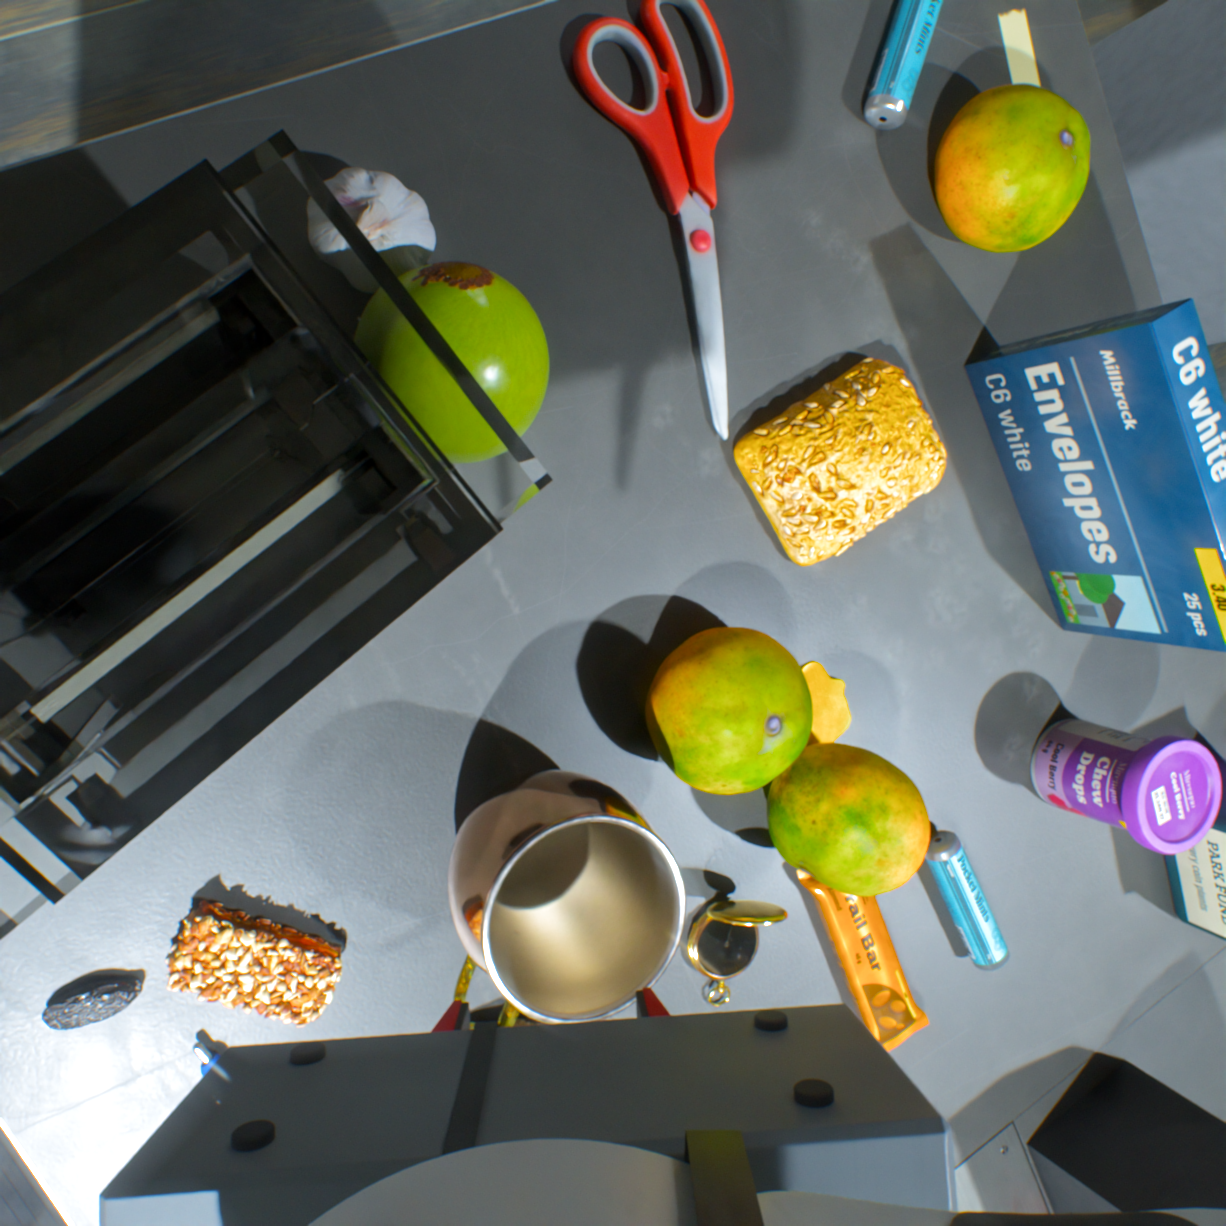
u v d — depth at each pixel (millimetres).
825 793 436
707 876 489
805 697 437
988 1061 562
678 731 424
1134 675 582
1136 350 423
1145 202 1235
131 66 1175
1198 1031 622
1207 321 1386
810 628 501
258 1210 127
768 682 424
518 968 416
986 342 528
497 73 426
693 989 491
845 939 504
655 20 438
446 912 443
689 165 452
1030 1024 571
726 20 462
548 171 437
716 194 466
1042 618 554
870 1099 141
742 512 483
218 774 405
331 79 402
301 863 419
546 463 446
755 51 469
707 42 451
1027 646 552
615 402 455
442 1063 161
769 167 475
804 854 445
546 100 435
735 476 480
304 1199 128
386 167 412
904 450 460
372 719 426
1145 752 491
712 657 426
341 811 424
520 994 386
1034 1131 578
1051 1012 577
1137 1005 601
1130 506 470
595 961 421
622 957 414
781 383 486
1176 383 419
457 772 441
